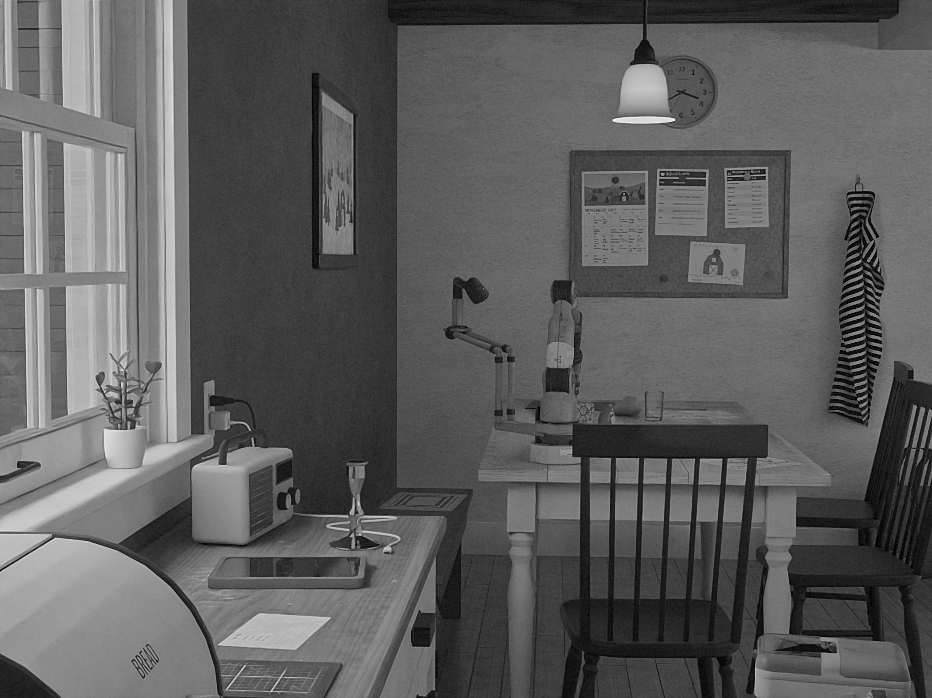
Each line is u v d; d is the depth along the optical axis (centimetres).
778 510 334.2
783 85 561.9
